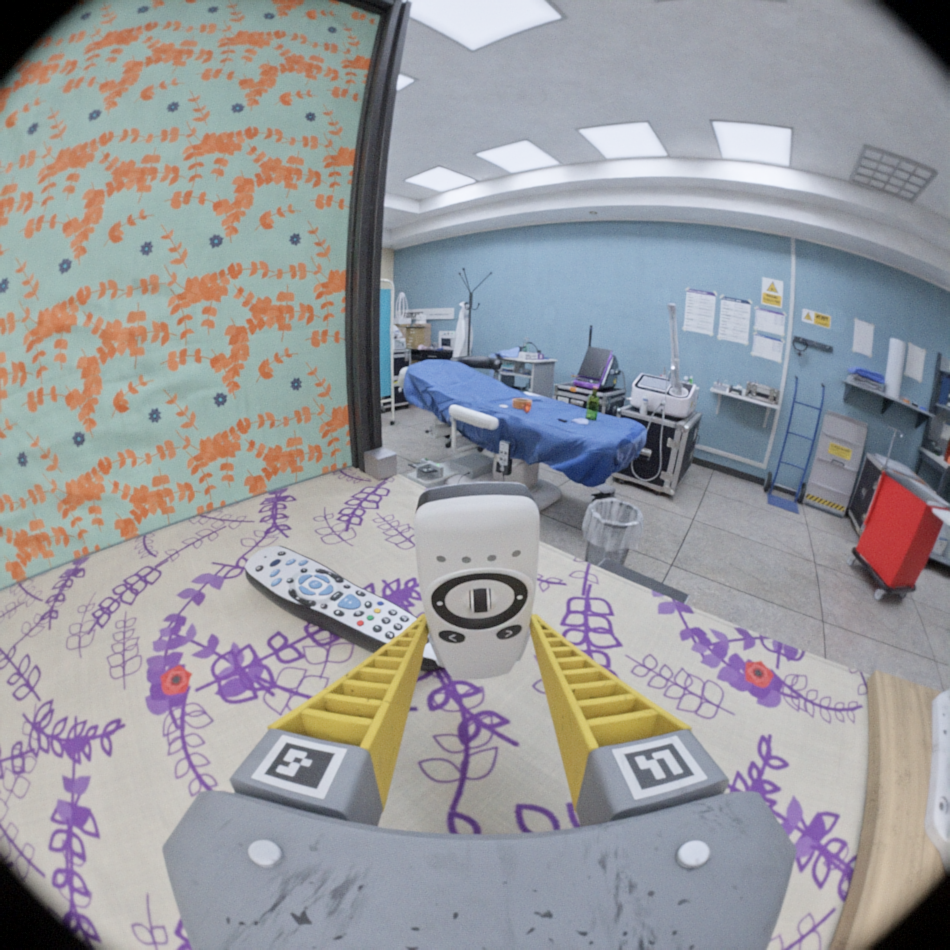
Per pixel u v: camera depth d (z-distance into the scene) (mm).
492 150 2432
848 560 1622
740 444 2976
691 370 3128
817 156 1054
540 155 2463
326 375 503
